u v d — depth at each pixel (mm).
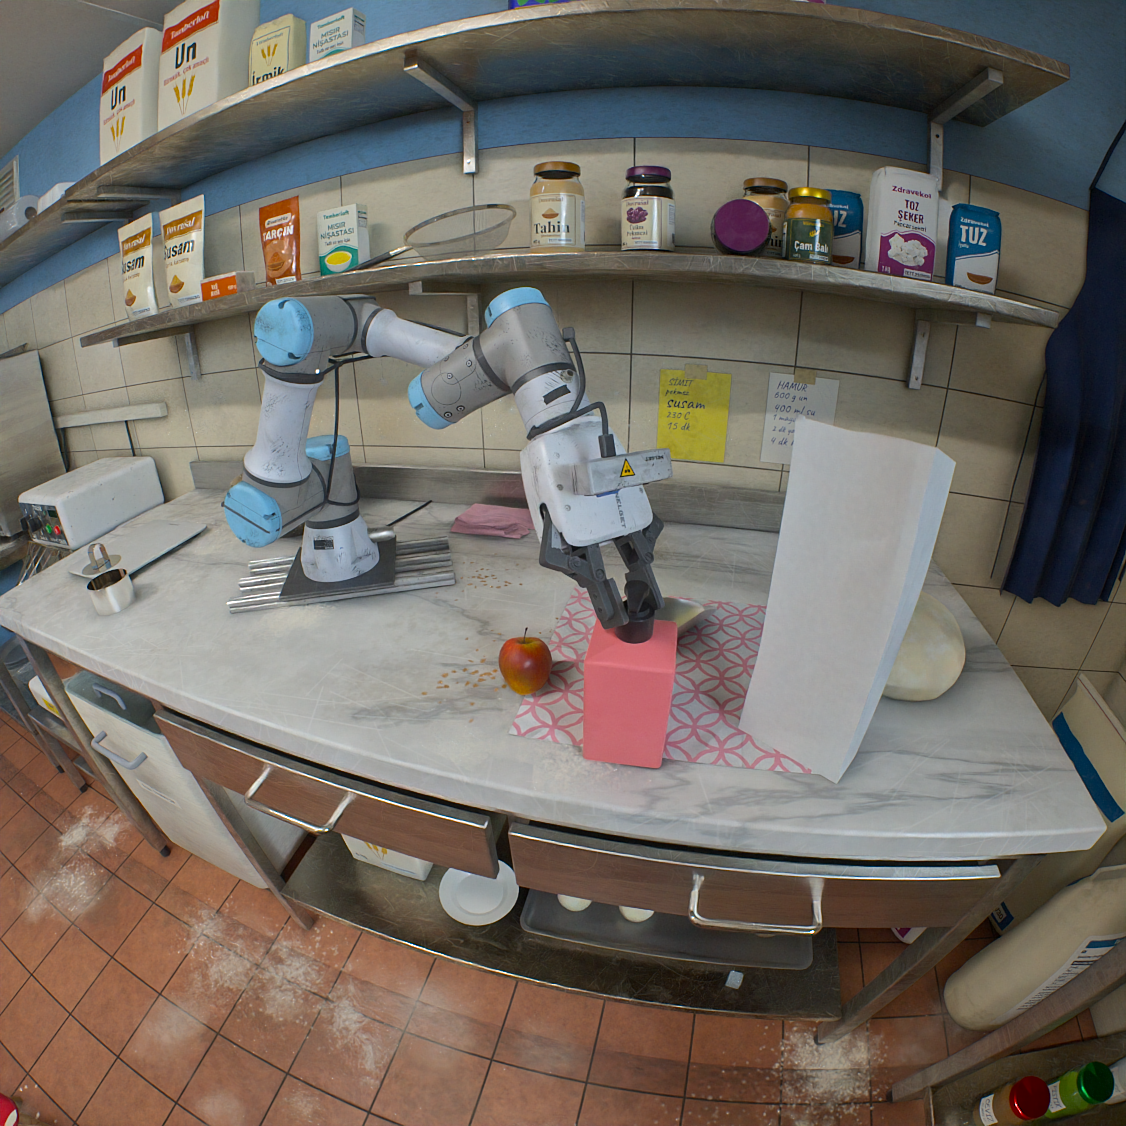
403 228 893
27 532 1261
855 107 626
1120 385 671
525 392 447
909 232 577
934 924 471
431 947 873
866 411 867
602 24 485
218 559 893
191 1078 638
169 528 992
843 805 434
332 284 700
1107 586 847
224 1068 682
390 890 982
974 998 692
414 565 852
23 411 1165
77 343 1194
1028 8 418
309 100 633
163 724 641
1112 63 405
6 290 1165
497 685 603
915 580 377
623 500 453
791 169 709
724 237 590
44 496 989
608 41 533
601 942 878
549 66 616
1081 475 775
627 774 485
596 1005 921
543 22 480
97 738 833
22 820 1096
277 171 870
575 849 511
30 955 739
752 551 918
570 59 593
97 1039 632
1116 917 498
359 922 906
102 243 1018
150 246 844
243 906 1058
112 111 647
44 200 766
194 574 839
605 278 810
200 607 739
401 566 848
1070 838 359
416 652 657
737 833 432
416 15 675
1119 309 618
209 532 1011
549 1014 902
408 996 919
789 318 829
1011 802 403
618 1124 683
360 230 837
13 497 1177
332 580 764
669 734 530
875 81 533
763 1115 670
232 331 1070
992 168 602
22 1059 504
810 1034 813
